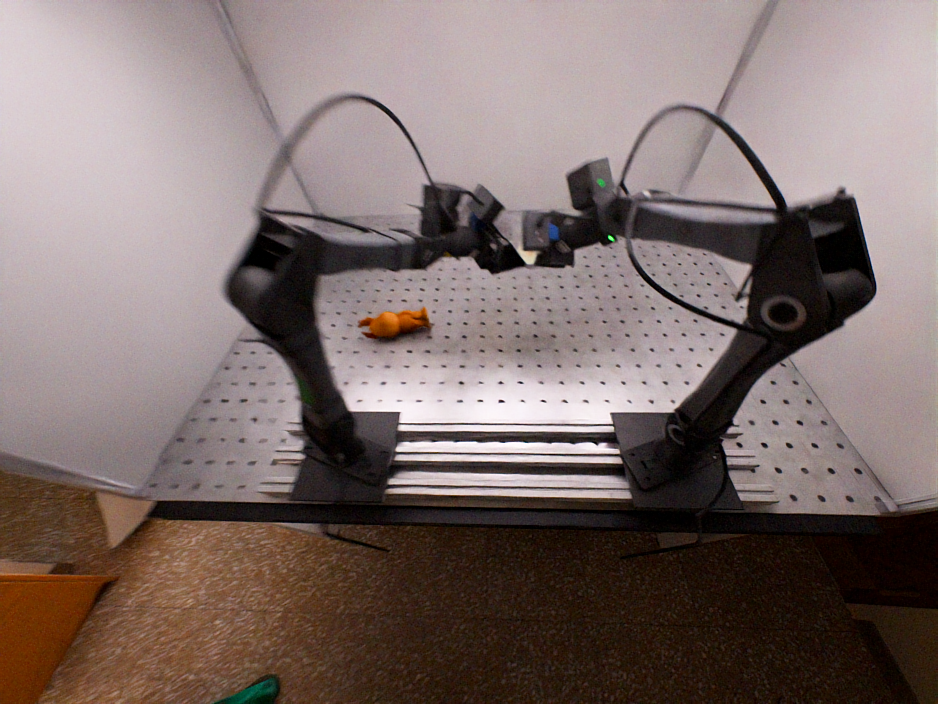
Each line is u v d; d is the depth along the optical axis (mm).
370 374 791
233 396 771
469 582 1229
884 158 570
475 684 1056
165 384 695
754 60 851
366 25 846
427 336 861
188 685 1089
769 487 557
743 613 1132
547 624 1141
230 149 872
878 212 580
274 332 347
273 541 1351
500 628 1140
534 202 1228
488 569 1251
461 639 1127
